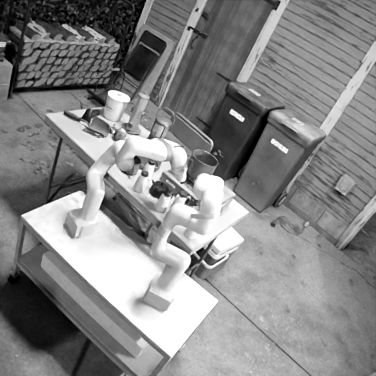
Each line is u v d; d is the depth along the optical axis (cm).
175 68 440.6
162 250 146.0
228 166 366.2
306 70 349.5
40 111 346.9
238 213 205.6
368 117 324.2
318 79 345.3
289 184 386.4
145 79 456.4
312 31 336.3
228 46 394.1
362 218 346.4
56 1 364.3
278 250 323.0
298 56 351.7
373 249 401.6
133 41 470.5
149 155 155.5
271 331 241.6
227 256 251.3
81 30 378.8
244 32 378.9
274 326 246.5
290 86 363.8
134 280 163.4
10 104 335.0
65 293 177.2
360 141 334.2
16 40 322.5
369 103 321.1
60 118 209.5
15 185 253.4
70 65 373.6
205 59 415.4
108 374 174.1
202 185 147.0
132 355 165.1
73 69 380.9
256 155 342.5
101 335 167.0
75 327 187.8
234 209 207.3
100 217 187.2
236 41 387.0
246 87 341.8
